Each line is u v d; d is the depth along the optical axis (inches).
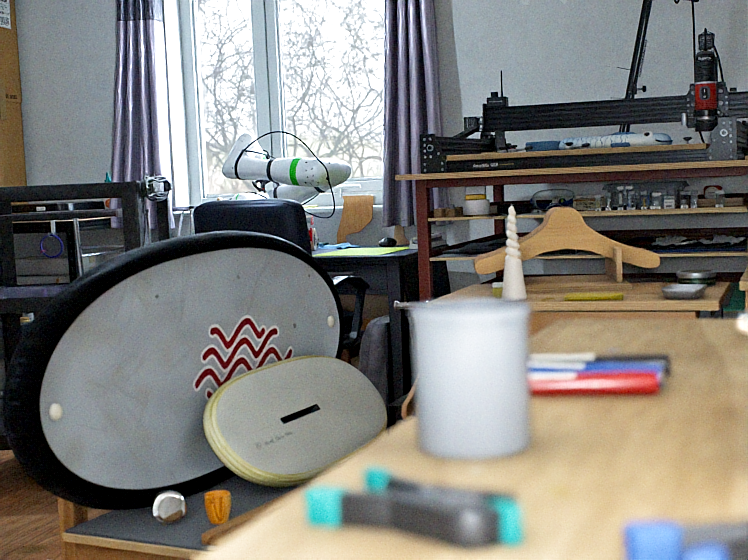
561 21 201.02
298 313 121.46
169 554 91.33
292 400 112.43
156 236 231.94
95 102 233.46
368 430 118.23
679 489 26.12
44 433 88.21
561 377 37.13
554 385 37.09
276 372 113.93
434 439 29.92
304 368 117.76
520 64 204.14
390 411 185.84
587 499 25.63
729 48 192.36
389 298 183.91
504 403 29.52
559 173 149.97
